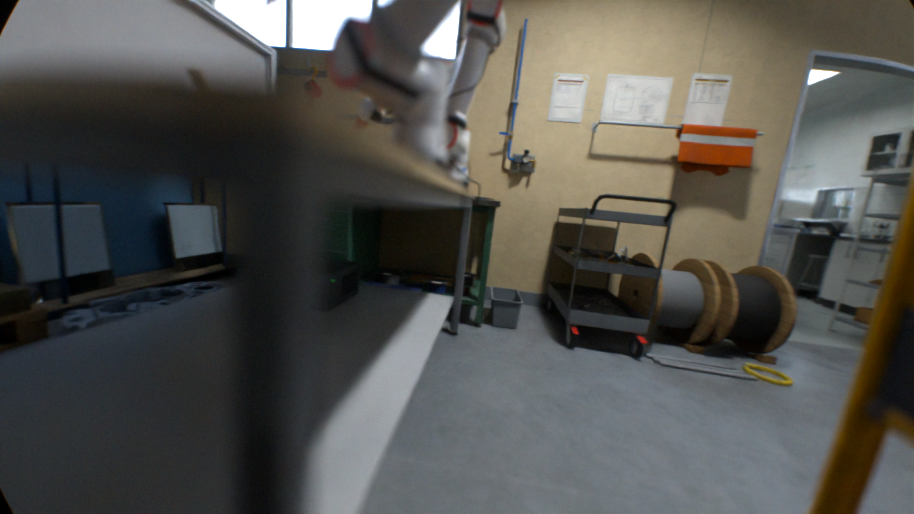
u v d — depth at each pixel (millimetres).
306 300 253
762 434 1354
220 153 221
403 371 1079
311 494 304
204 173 225
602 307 2291
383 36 541
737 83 2400
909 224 488
